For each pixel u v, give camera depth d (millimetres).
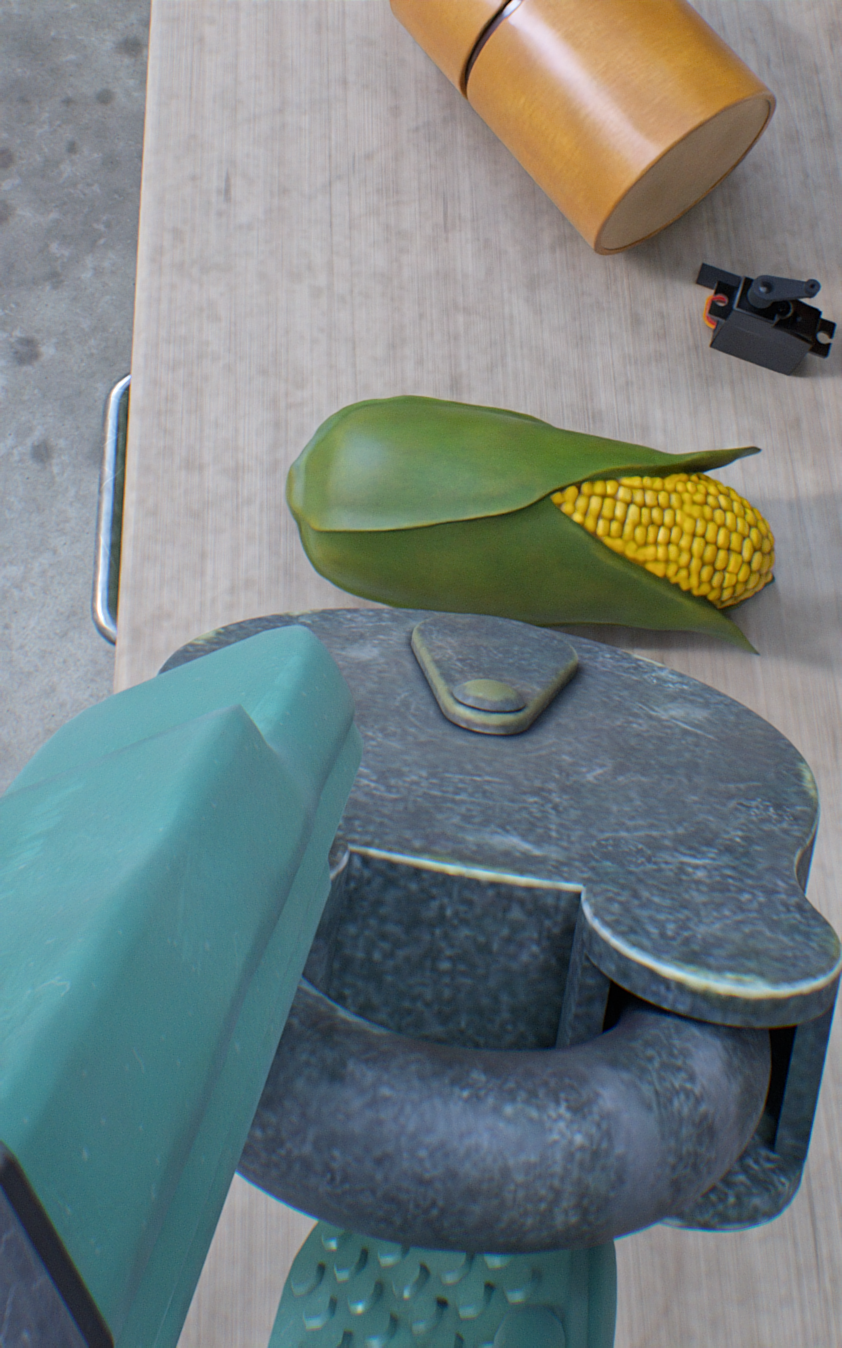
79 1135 67
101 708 130
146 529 456
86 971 73
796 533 480
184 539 456
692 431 491
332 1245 133
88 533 1365
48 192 1510
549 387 492
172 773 95
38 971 75
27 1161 63
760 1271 390
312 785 110
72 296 1464
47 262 1476
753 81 469
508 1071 113
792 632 466
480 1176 107
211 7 541
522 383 491
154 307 487
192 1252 73
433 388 487
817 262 524
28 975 75
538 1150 109
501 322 500
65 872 88
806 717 455
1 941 81
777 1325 386
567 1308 115
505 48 475
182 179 509
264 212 507
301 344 488
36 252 1480
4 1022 71
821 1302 389
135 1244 67
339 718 119
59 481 1383
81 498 1379
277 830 99
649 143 454
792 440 494
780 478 487
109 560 545
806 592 472
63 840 93
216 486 464
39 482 1380
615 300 509
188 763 96
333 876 131
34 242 1484
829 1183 401
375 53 540
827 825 442
